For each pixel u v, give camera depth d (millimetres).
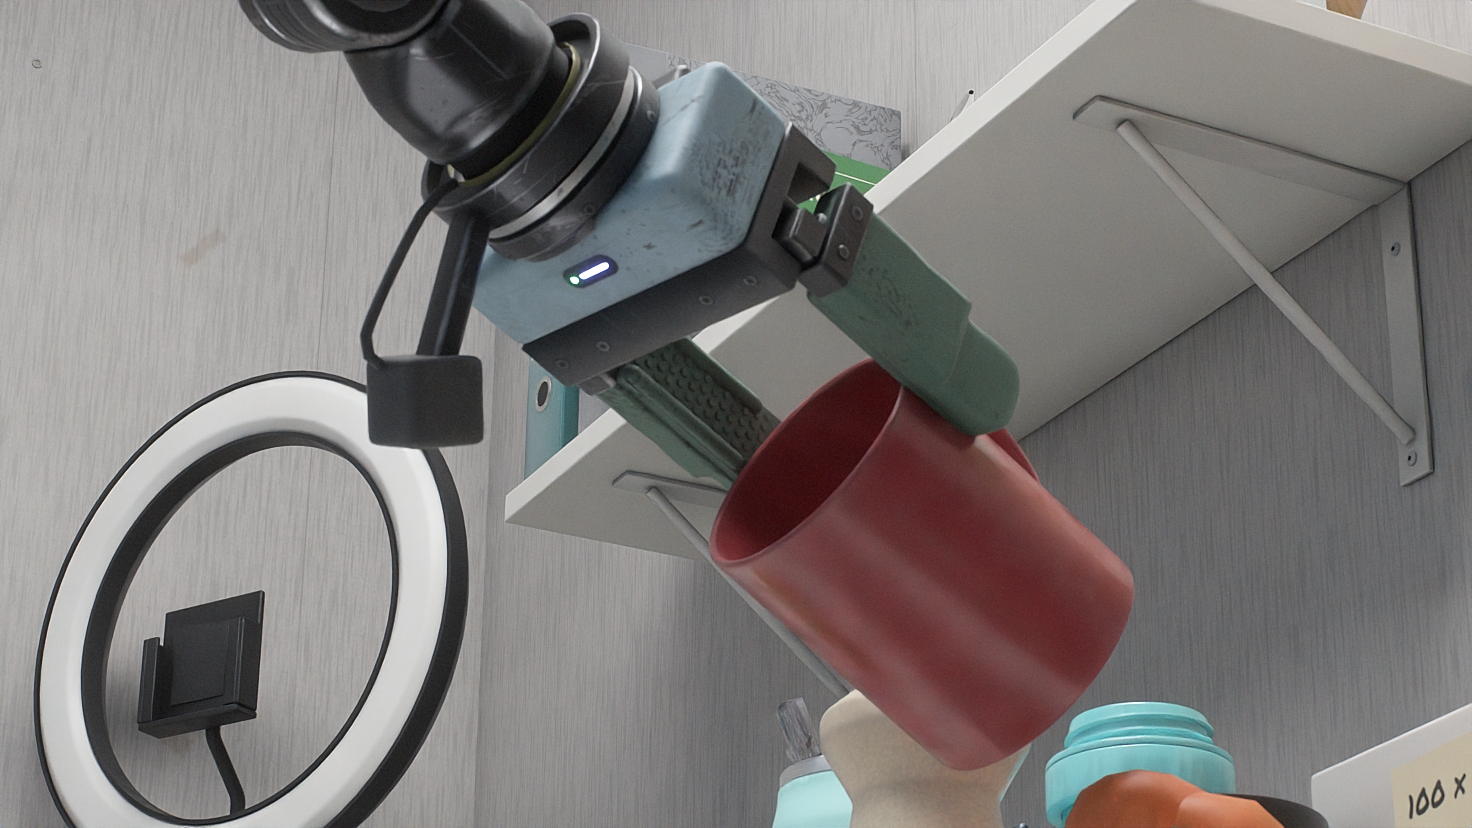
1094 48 1468
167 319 2552
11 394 2469
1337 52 1467
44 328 2501
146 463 2312
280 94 2673
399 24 862
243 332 2579
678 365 981
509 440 2607
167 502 2306
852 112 2047
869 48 2155
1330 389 1608
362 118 2701
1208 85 1497
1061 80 1495
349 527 2560
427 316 884
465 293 882
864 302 905
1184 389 1728
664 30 2484
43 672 2295
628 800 2265
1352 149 1550
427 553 2133
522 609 2511
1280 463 1634
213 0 2677
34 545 2434
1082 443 1812
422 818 2498
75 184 2558
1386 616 1530
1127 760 1223
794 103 2031
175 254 2576
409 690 2103
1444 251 1545
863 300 905
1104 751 1227
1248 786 1604
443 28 869
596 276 911
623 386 967
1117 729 1237
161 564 2475
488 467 2636
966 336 936
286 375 2273
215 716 2145
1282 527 1622
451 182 890
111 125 2591
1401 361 1552
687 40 2439
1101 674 1746
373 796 2104
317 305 2618
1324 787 1094
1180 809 925
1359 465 1573
